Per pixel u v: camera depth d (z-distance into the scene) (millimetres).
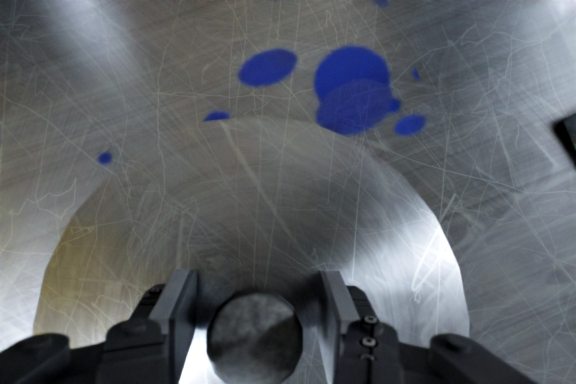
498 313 170
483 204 175
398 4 182
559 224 175
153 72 175
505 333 170
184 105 174
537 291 172
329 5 181
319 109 176
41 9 176
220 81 176
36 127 171
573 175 177
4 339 163
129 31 176
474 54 181
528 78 181
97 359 108
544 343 170
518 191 176
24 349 102
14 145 170
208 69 176
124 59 175
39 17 176
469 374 98
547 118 179
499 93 180
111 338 107
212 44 177
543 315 171
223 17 179
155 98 174
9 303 164
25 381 94
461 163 176
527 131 178
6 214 167
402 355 113
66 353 104
